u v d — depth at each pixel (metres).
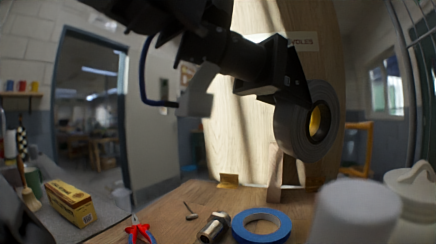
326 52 0.366
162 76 2.260
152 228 0.289
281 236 0.235
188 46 0.163
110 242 0.218
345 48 2.511
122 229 0.269
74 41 2.283
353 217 0.050
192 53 0.171
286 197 0.425
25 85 0.586
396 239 0.051
